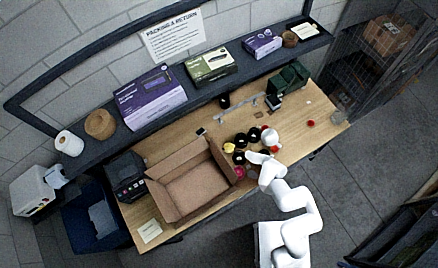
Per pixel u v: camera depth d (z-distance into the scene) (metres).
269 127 1.568
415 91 2.817
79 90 0.878
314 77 2.295
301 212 2.243
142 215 1.352
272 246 1.274
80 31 0.663
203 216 1.358
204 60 1.047
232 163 1.476
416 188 2.322
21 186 0.937
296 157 1.494
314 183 2.347
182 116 1.592
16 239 0.985
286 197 0.825
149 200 1.386
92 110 1.028
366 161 2.435
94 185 1.517
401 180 2.357
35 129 0.862
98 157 0.935
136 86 0.967
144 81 0.976
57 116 0.902
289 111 1.614
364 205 2.263
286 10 1.192
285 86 1.521
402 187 2.328
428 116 2.674
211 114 1.600
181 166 1.319
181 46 1.024
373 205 2.262
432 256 1.176
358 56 2.118
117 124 0.993
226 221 2.210
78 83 0.845
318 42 1.182
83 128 0.987
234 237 2.157
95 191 1.596
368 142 2.517
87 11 0.618
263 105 1.628
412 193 2.302
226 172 1.269
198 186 1.417
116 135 0.973
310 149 1.514
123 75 0.977
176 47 1.011
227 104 1.568
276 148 1.455
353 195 2.301
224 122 1.578
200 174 1.444
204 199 1.389
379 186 2.334
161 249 2.100
